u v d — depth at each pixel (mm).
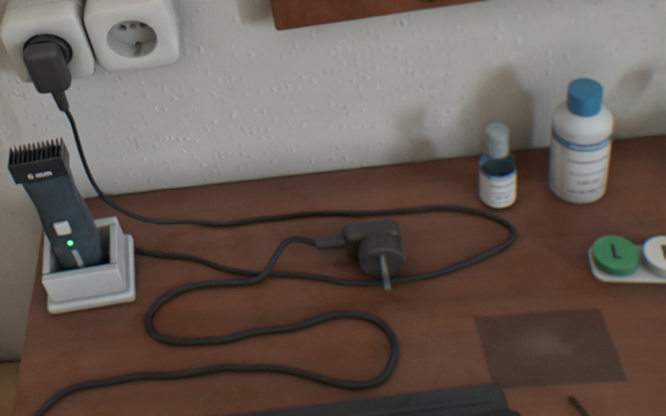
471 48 755
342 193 837
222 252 820
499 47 752
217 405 710
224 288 791
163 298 793
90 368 764
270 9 744
